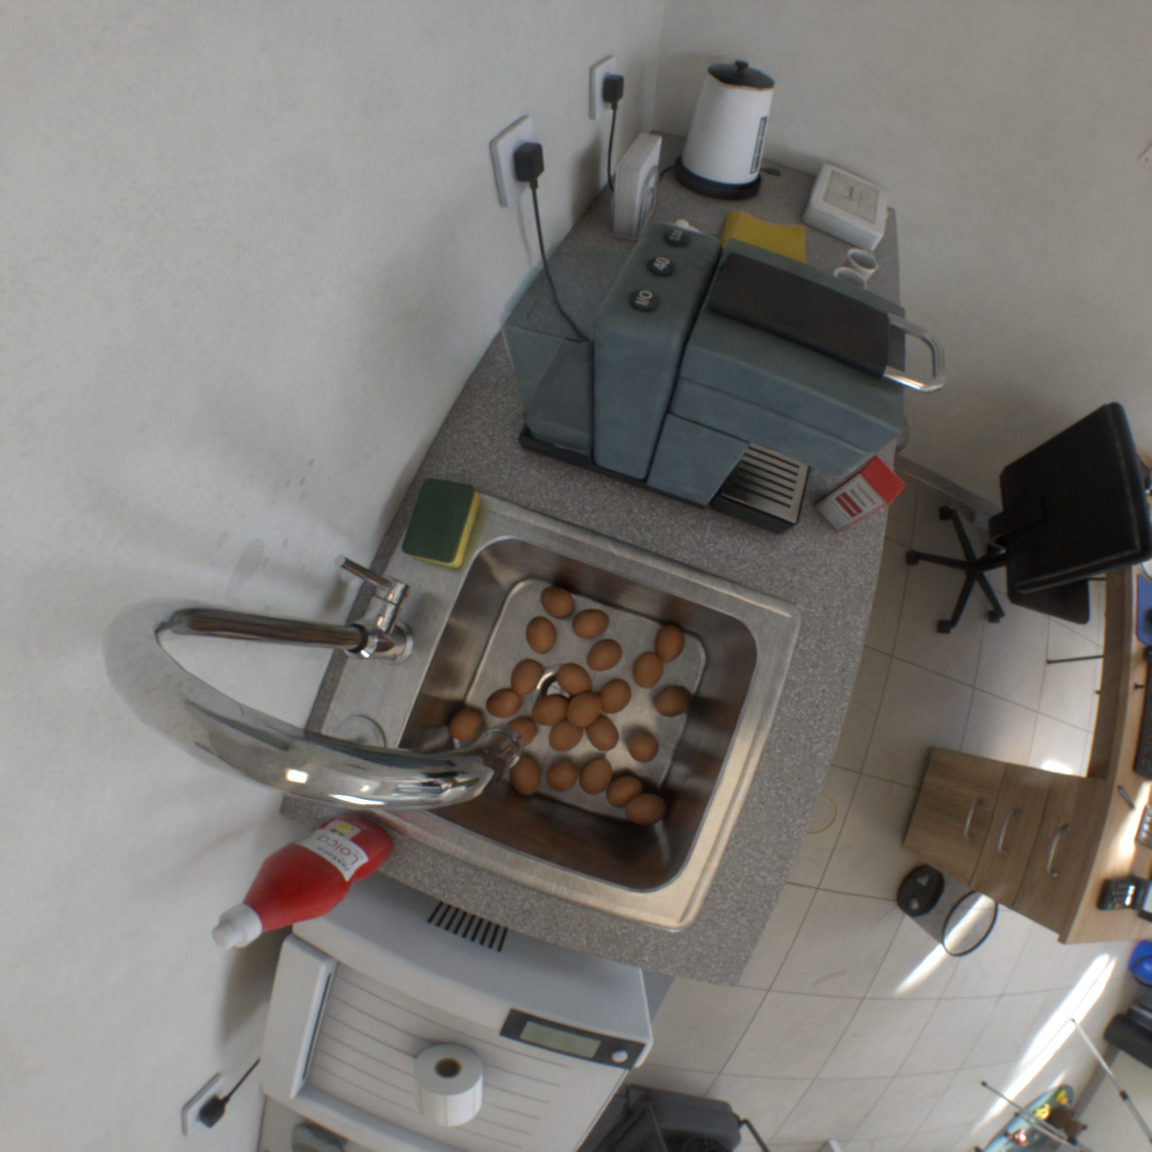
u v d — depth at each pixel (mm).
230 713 99
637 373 290
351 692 432
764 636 453
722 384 269
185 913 254
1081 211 423
